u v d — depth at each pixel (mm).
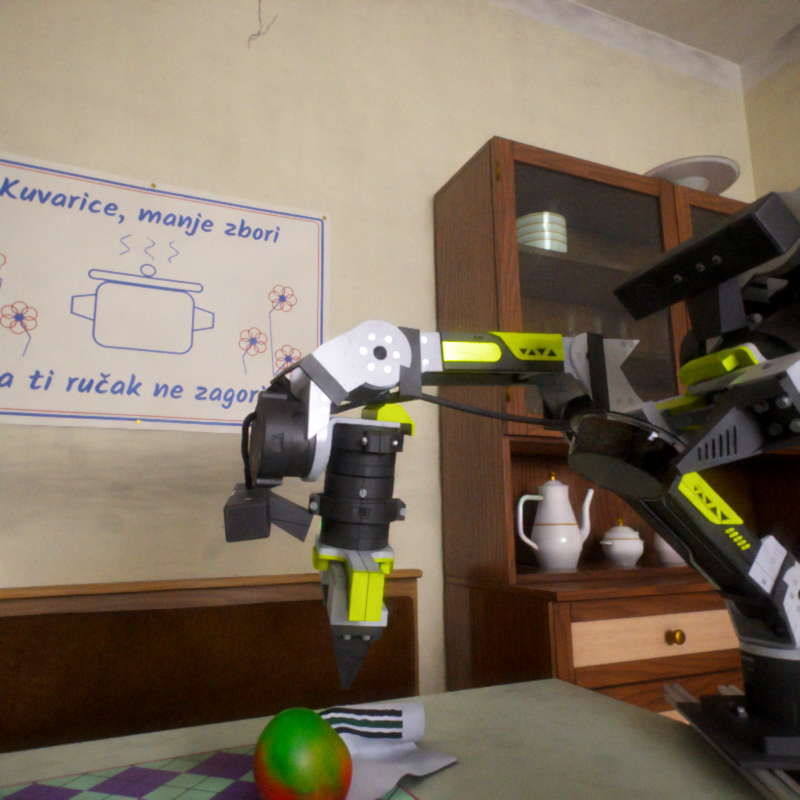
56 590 1162
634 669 1196
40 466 1232
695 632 1277
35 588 1153
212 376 1390
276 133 1566
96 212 1353
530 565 1555
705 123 2254
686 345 500
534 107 1934
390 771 581
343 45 1693
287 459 468
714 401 403
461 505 1469
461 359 531
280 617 1307
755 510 1969
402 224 1667
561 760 639
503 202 1425
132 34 1463
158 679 1198
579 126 1998
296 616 1320
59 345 1279
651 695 1201
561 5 2062
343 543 491
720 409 343
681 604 1271
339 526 493
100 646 1169
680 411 424
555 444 1416
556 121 1961
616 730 729
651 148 2116
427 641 1487
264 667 1275
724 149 2271
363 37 1724
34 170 1321
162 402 1337
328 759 493
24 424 1234
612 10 2130
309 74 1635
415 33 1799
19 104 1337
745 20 2184
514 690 903
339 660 474
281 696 1279
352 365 492
